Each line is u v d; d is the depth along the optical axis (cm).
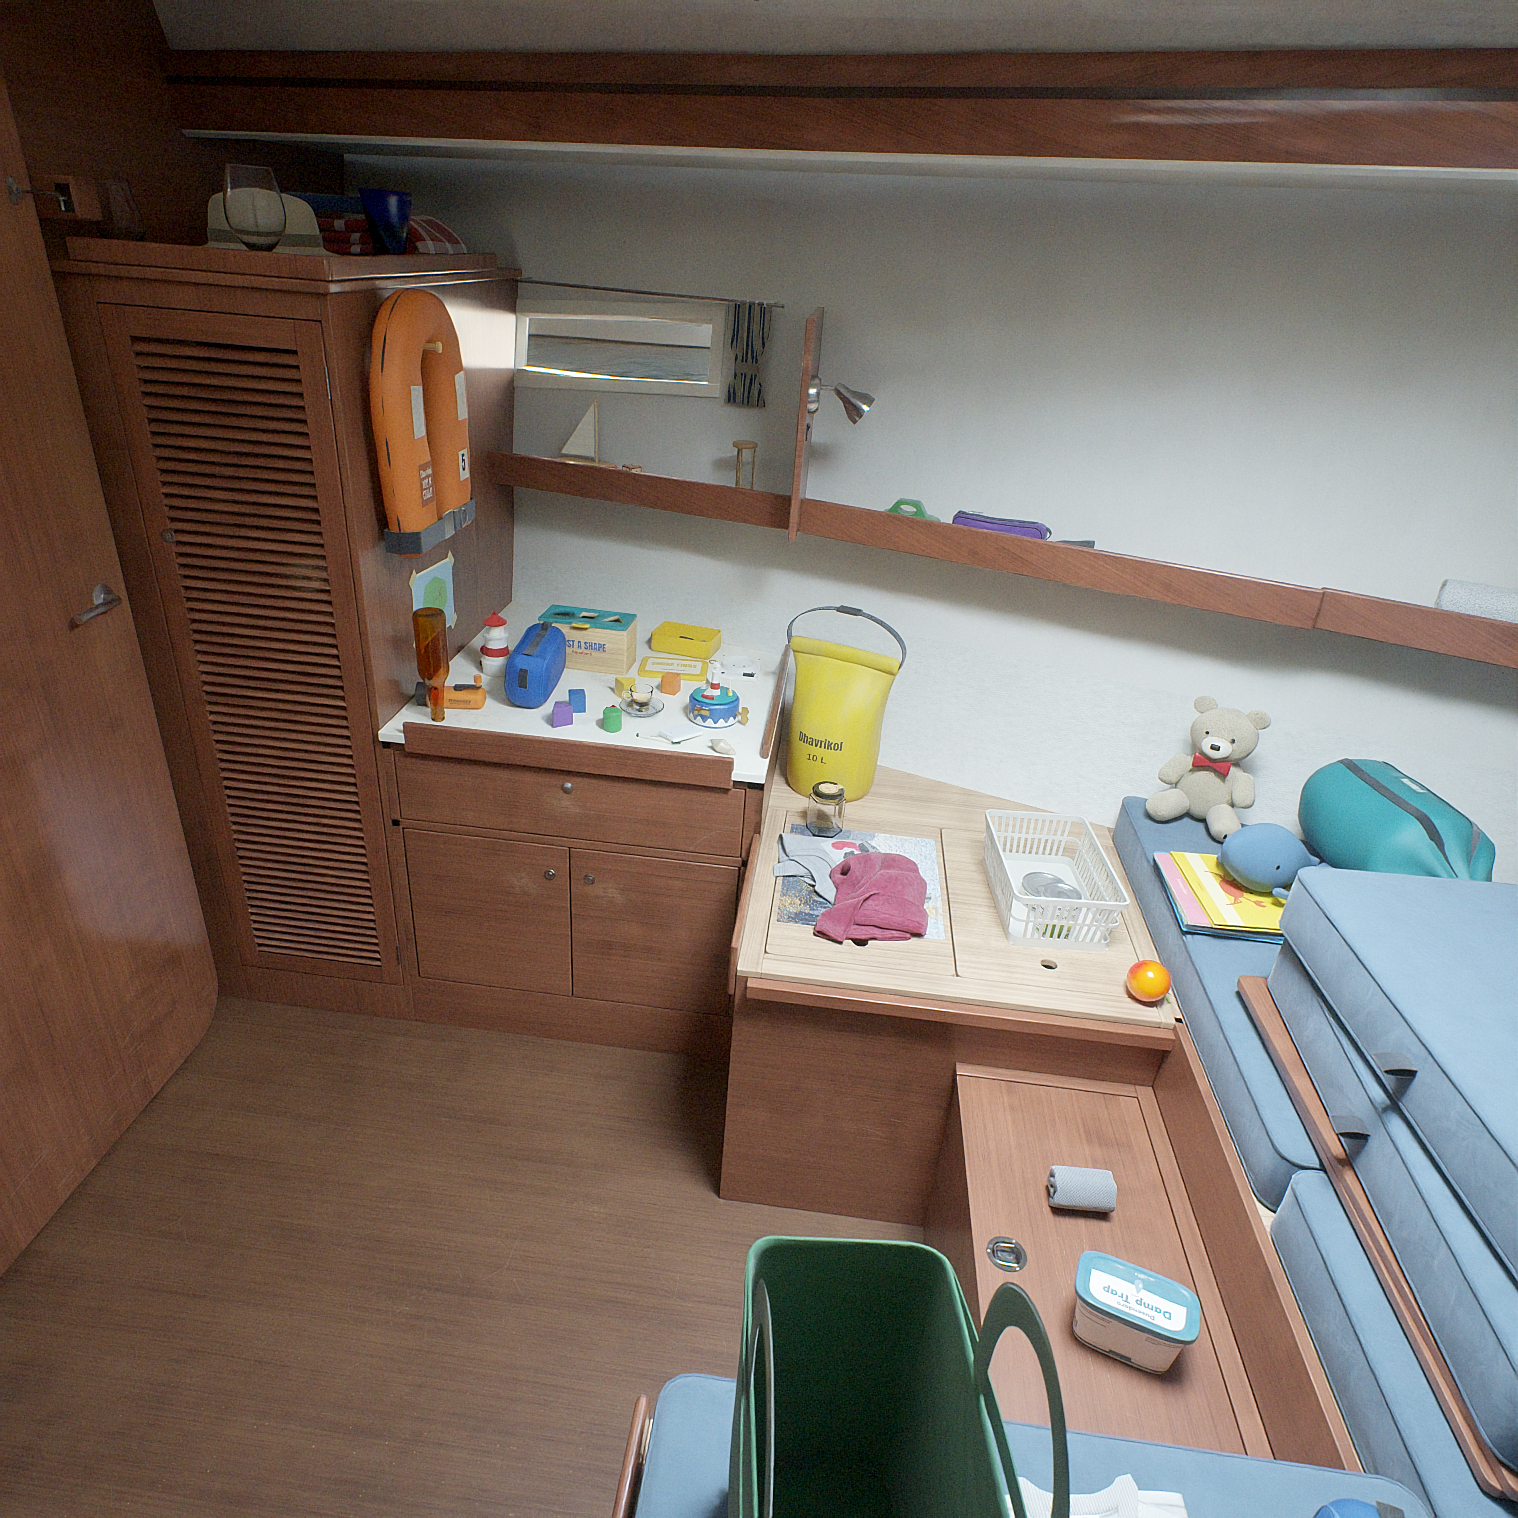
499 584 252.1
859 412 193.4
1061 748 218.5
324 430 167.3
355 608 181.9
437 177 242.4
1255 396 190.8
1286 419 189.3
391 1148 196.8
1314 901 134.2
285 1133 198.3
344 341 164.0
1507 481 175.9
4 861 158.1
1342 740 196.3
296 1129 199.3
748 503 216.5
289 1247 176.7
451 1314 168.0
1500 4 116.1
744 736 201.2
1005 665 220.9
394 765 196.8
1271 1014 143.3
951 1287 72.8
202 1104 203.2
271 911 217.8
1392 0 119.3
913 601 226.2
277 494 174.7
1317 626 180.4
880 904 177.2
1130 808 202.7
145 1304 165.9
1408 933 126.0
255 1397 154.3
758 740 200.0
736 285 225.6
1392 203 177.8
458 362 190.7
